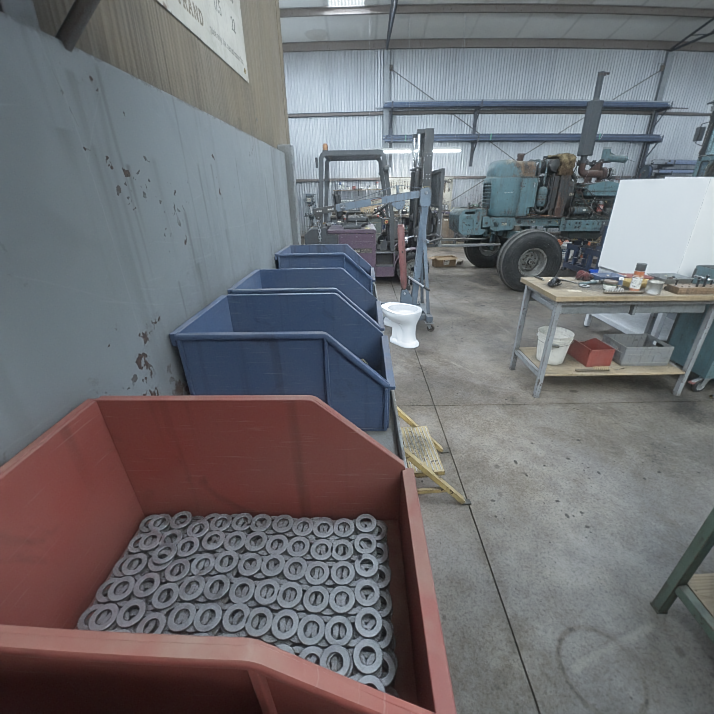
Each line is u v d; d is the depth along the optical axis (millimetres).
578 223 5929
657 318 3133
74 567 209
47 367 206
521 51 8717
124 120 276
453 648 1267
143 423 239
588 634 1289
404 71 8958
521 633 1304
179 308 364
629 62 8760
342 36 8470
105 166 255
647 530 1683
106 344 257
